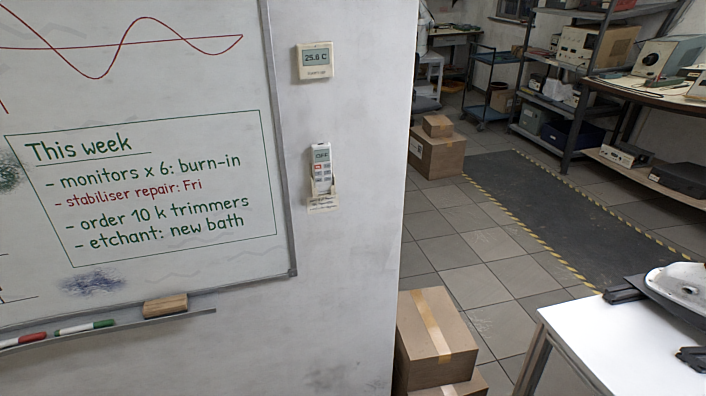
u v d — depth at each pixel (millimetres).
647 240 2714
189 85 818
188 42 777
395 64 908
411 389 1523
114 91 790
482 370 1905
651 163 3243
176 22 754
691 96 2517
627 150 3305
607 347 1103
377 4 833
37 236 904
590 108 3487
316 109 917
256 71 834
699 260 2548
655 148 3361
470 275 2479
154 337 1154
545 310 1226
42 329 1005
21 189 843
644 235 2760
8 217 868
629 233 2784
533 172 3617
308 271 1165
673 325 1173
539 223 2927
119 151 852
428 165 3493
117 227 940
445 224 2961
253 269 1100
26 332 1001
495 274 2480
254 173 952
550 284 2387
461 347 1465
